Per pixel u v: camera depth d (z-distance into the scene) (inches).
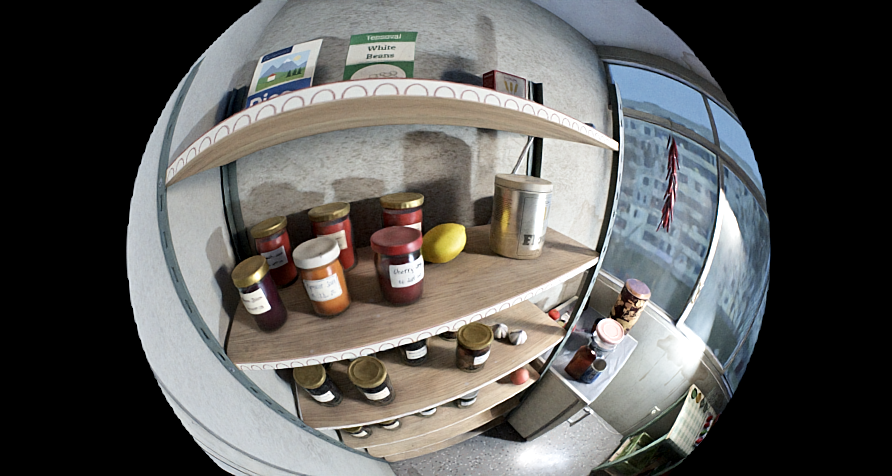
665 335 25.42
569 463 26.12
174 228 3.27
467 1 9.85
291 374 17.98
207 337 5.12
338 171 16.62
